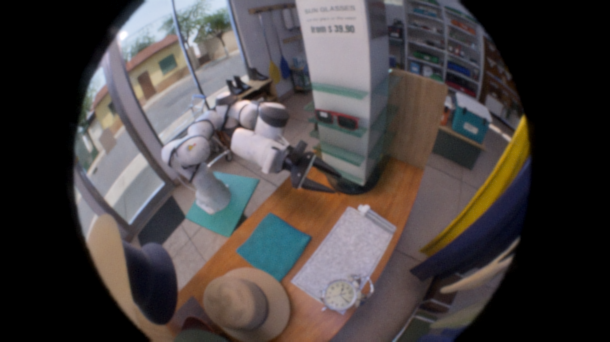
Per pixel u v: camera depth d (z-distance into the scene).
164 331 0.307
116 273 0.089
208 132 0.743
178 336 0.184
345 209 0.685
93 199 0.925
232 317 0.316
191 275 1.229
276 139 0.597
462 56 1.893
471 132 1.216
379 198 0.687
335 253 0.571
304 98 2.984
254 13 1.840
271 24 2.160
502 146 1.482
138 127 1.377
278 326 0.375
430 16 1.790
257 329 0.351
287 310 0.417
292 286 0.516
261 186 1.824
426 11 1.773
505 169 0.226
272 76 2.581
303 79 2.834
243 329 0.312
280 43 2.473
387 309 0.871
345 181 0.753
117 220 1.328
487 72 1.666
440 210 1.269
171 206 1.826
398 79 0.553
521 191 0.124
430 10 1.810
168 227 1.614
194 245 1.446
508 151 0.198
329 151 0.662
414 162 0.745
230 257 0.613
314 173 0.834
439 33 1.965
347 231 0.619
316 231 0.645
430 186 1.456
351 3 0.257
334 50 0.378
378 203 0.673
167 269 0.311
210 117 0.775
